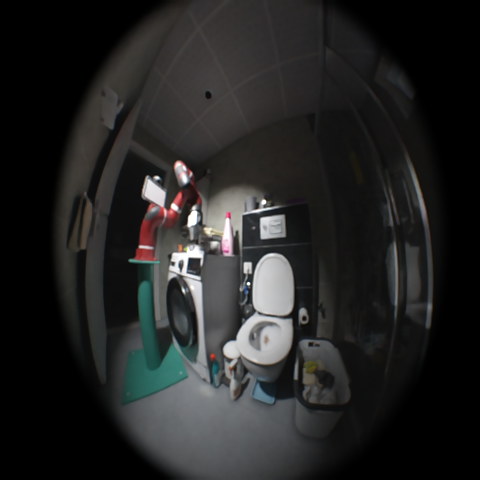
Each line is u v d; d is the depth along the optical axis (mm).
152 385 335
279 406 382
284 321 665
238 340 503
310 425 202
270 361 364
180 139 1265
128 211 2599
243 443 208
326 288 771
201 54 460
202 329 567
